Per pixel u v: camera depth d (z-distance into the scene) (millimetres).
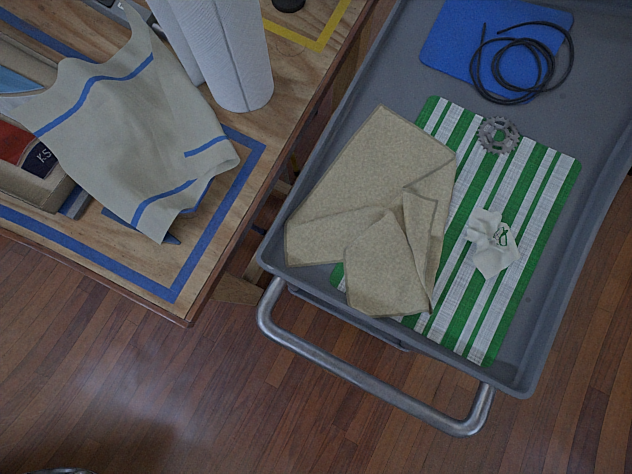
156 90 658
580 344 1336
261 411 1285
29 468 1257
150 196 581
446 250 575
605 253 1401
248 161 636
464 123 617
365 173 600
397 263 567
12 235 608
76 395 1294
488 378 511
